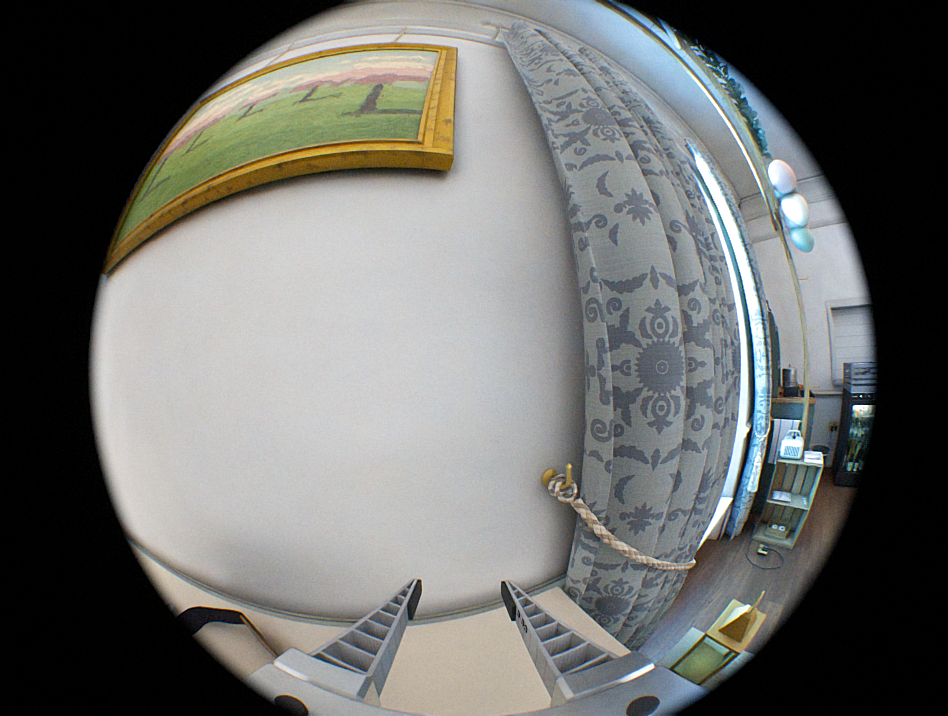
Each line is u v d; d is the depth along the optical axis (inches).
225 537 6.43
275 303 8.79
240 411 7.99
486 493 12.21
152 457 4.15
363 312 10.39
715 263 12.05
